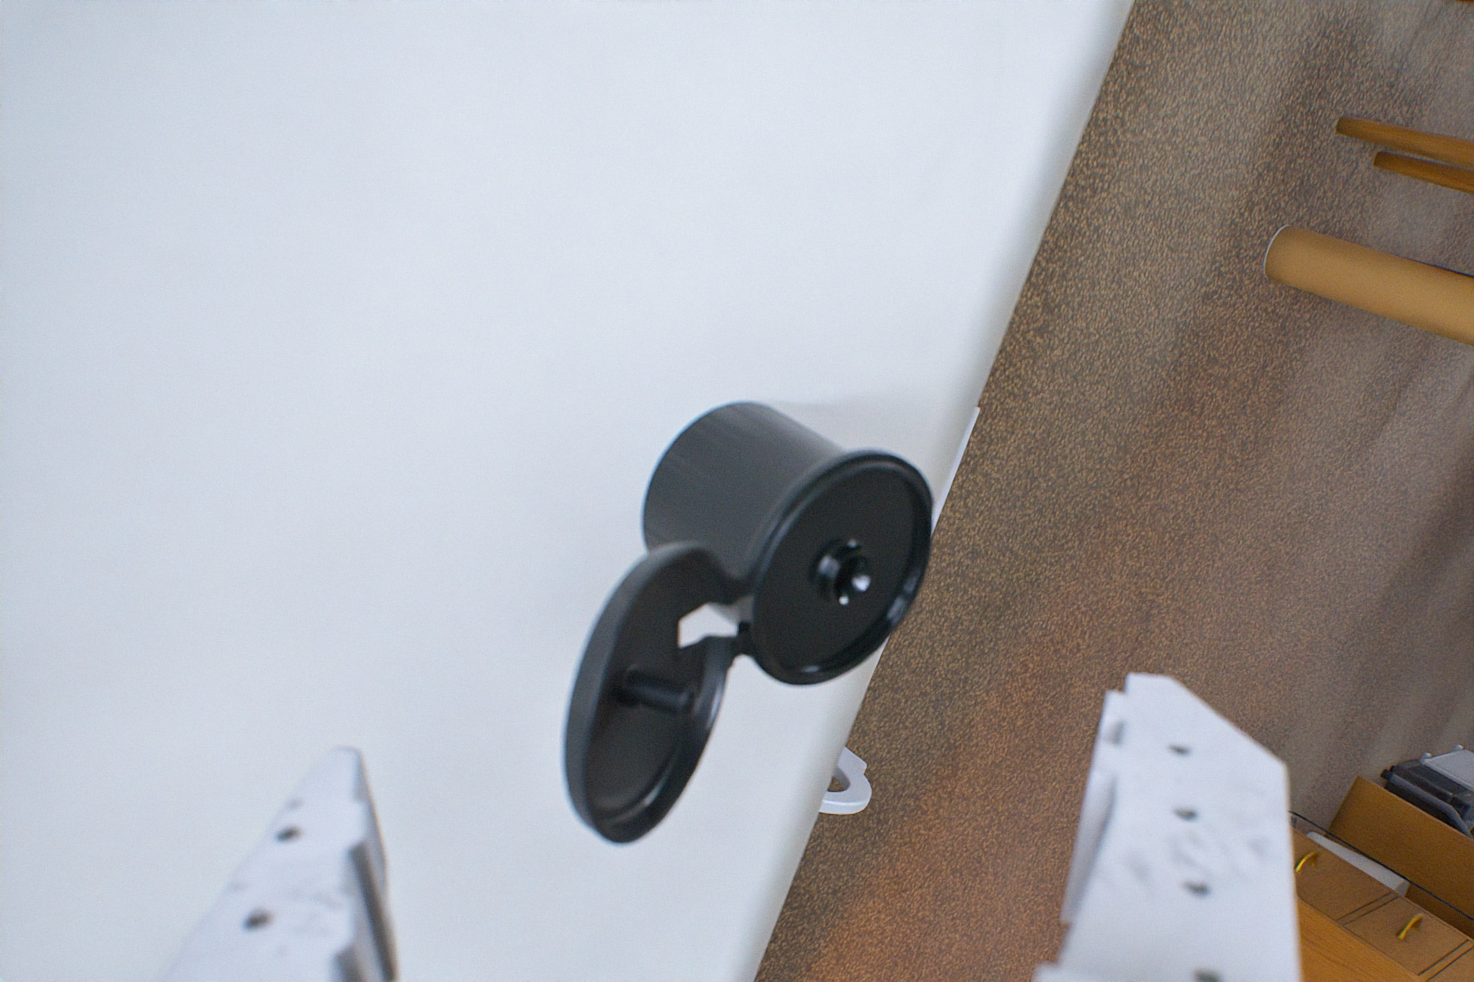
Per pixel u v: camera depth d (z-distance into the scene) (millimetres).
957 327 178
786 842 212
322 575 127
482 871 164
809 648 151
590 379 138
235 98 101
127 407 106
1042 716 1917
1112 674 2021
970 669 1694
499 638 147
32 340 99
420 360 123
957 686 1692
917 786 1748
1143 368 1632
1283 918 87
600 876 182
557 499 143
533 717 157
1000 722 1830
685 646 137
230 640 123
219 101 100
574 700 110
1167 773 104
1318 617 2595
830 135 145
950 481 1163
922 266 167
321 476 122
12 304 97
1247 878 91
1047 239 1363
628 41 122
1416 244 2043
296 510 122
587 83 121
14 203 94
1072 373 1522
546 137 121
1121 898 88
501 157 119
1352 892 2575
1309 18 1511
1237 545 2123
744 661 181
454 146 115
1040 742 1956
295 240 109
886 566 154
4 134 92
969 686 1715
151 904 132
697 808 190
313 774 100
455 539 136
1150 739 109
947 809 1845
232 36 99
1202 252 1597
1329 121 1661
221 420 112
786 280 152
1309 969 2409
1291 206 1699
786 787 204
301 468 120
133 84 96
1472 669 3833
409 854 154
